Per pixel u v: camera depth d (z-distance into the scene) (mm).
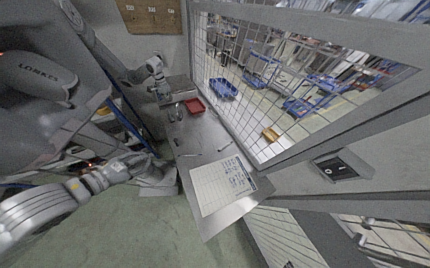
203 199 405
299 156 285
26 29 189
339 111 2808
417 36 111
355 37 148
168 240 966
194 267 876
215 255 935
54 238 876
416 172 151
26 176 709
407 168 157
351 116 180
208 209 386
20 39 194
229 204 403
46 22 200
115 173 237
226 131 644
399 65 3799
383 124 147
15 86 172
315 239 318
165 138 1667
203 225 364
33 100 206
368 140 186
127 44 647
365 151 194
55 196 157
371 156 189
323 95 3333
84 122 291
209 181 448
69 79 223
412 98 125
